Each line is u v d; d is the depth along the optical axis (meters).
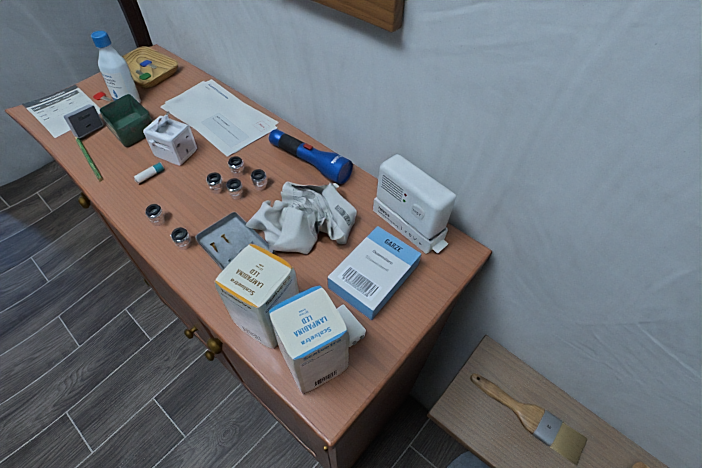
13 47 1.587
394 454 1.188
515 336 0.696
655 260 0.417
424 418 1.249
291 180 0.662
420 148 0.567
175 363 1.338
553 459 0.625
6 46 1.577
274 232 0.563
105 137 0.723
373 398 0.471
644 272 0.436
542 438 0.633
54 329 1.392
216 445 1.193
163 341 1.381
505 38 0.388
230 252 0.578
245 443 1.199
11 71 1.614
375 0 0.440
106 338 1.380
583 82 0.359
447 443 1.206
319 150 0.704
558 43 0.354
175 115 0.757
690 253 0.387
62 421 1.215
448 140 0.523
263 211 0.564
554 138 0.420
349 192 0.649
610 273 0.473
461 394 0.689
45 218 1.688
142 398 1.266
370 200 0.639
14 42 1.583
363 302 0.502
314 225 0.558
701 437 0.547
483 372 0.712
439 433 1.223
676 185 0.359
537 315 0.622
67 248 1.598
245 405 1.265
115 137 0.723
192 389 1.289
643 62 0.319
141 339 1.383
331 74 0.606
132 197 0.637
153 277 0.978
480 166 0.513
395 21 0.446
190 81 0.823
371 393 0.469
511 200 0.515
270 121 0.747
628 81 0.333
